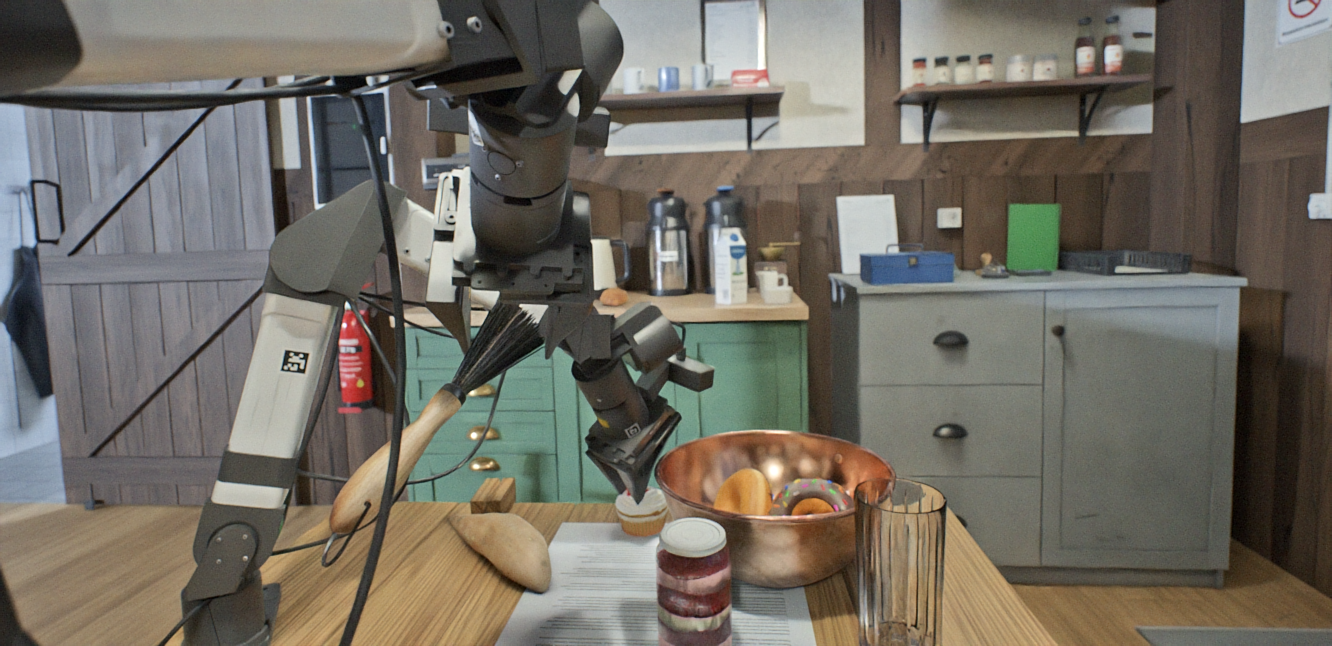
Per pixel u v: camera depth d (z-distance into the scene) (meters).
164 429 2.808
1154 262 2.213
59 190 2.759
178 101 0.234
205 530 0.572
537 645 0.608
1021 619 0.626
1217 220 2.234
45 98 0.199
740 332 2.011
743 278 2.065
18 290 3.658
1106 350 1.947
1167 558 1.974
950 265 2.001
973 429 1.994
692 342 2.027
